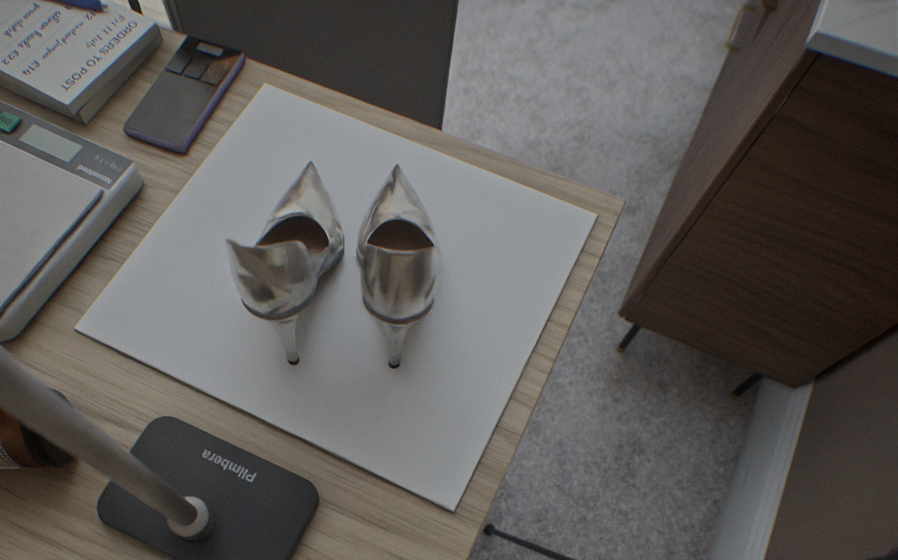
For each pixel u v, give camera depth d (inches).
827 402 41.26
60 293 19.15
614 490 48.55
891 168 28.76
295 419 17.65
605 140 60.33
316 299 18.97
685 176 44.64
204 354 18.29
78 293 19.16
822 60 26.19
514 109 61.49
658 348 52.79
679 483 48.81
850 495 34.38
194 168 20.83
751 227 34.81
